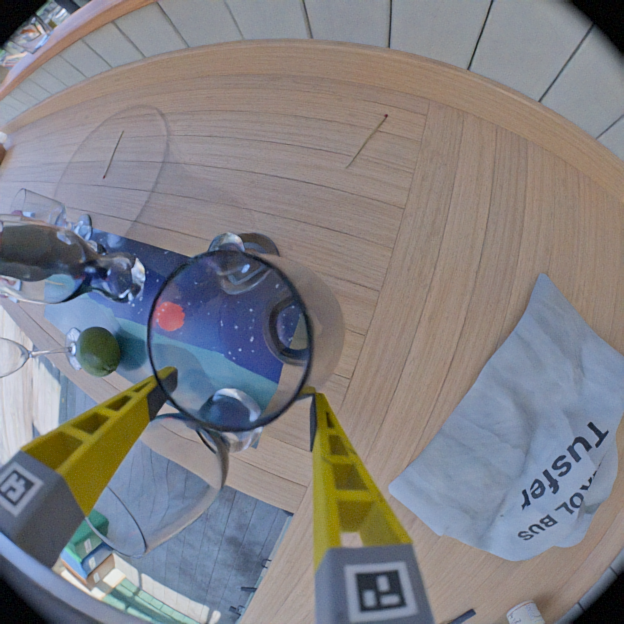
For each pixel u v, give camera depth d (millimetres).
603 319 217
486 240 250
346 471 72
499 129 245
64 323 343
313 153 282
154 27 207
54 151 384
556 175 231
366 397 267
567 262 230
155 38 231
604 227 216
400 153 266
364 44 215
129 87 340
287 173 286
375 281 268
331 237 276
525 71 154
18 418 1654
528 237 240
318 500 63
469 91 216
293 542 274
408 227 264
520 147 240
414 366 260
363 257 271
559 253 232
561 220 231
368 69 244
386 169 269
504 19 108
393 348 264
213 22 209
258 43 237
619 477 190
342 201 276
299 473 275
